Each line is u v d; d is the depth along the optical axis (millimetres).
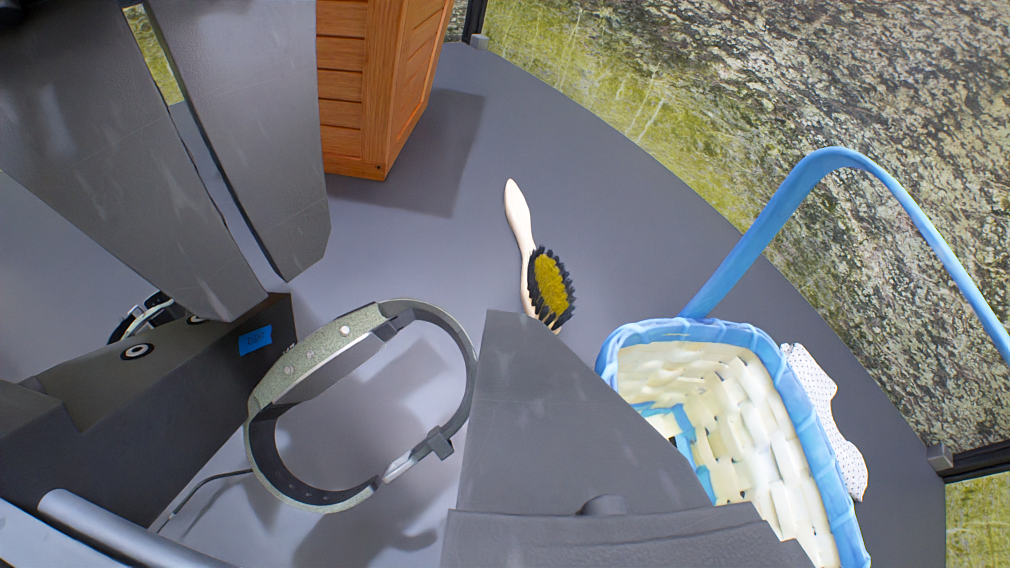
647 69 453
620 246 373
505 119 479
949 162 215
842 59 258
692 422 238
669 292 351
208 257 55
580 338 295
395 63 237
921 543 224
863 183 300
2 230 189
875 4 205
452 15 598
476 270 311
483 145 426
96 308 192
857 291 352
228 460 174
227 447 179
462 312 284
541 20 535
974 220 212
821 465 151
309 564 155
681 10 367
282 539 159
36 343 157
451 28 623
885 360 343
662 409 256
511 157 423
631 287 342
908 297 297
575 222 378
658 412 257
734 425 211
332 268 278
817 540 137
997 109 163
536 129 481
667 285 357
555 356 77
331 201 320
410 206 338
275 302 90
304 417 207
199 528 144
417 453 87
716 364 218
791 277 427
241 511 160
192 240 52
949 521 241
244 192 58
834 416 307
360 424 215
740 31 329
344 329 82
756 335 193
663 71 437
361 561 165
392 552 173
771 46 311
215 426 63
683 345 196
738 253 146
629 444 51
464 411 93
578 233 369
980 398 244
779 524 159
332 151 320
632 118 516
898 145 251
